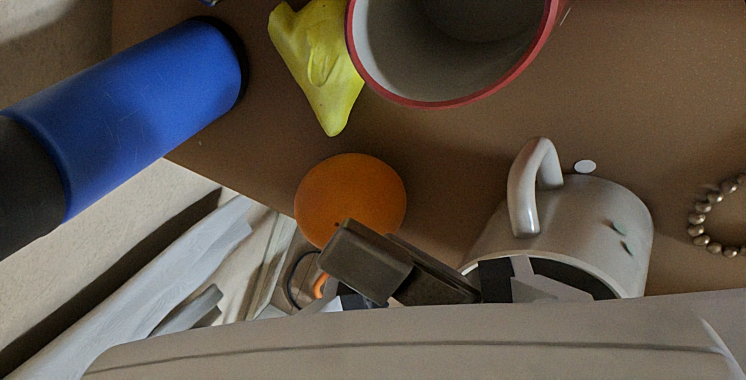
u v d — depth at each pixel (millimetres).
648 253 259
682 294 126
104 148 302
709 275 273
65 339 629
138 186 677
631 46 246
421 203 358
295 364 51
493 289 175
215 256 833
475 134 313
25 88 448
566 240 243
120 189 648
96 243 670
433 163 338
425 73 261
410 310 53
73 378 638
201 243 772
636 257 245
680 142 252
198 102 353
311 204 347
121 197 659
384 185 327
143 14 424
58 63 462
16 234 280
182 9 398
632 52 247
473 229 344
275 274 1457
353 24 243
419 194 356
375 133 353
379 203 327
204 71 352
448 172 335
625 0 239
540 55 272
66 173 289
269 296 1544
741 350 106
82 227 626
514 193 247
